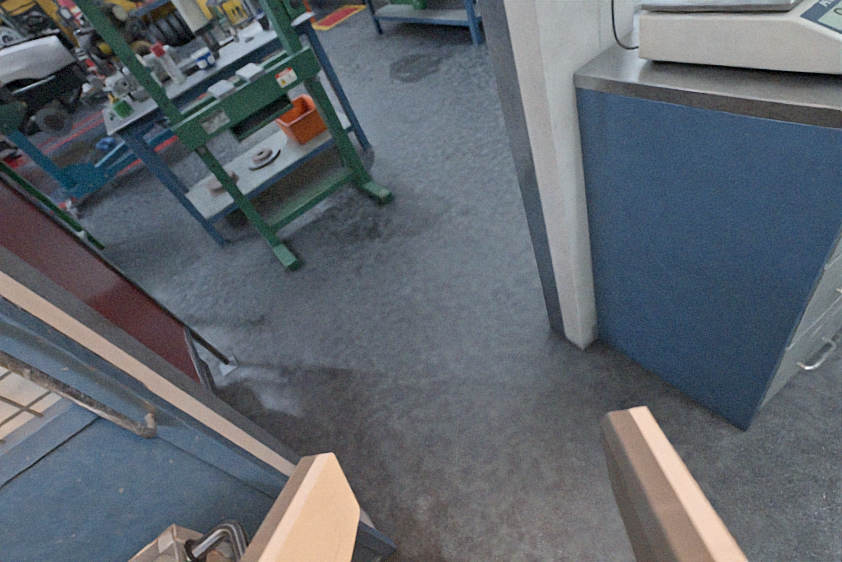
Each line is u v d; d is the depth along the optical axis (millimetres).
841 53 572
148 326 1532
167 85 2554
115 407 592
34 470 586
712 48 685
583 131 946
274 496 860
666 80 741
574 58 855
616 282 1214
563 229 1126
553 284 1371
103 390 572
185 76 2546
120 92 2523
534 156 1025
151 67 2541
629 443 76
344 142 2472
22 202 1356
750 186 725
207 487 769
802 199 673
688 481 65
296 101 3176
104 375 564
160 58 2322
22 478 583
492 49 904
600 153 948
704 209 825
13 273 606
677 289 1030
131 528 721
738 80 674
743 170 717
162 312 1768
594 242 1176
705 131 726
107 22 1711
